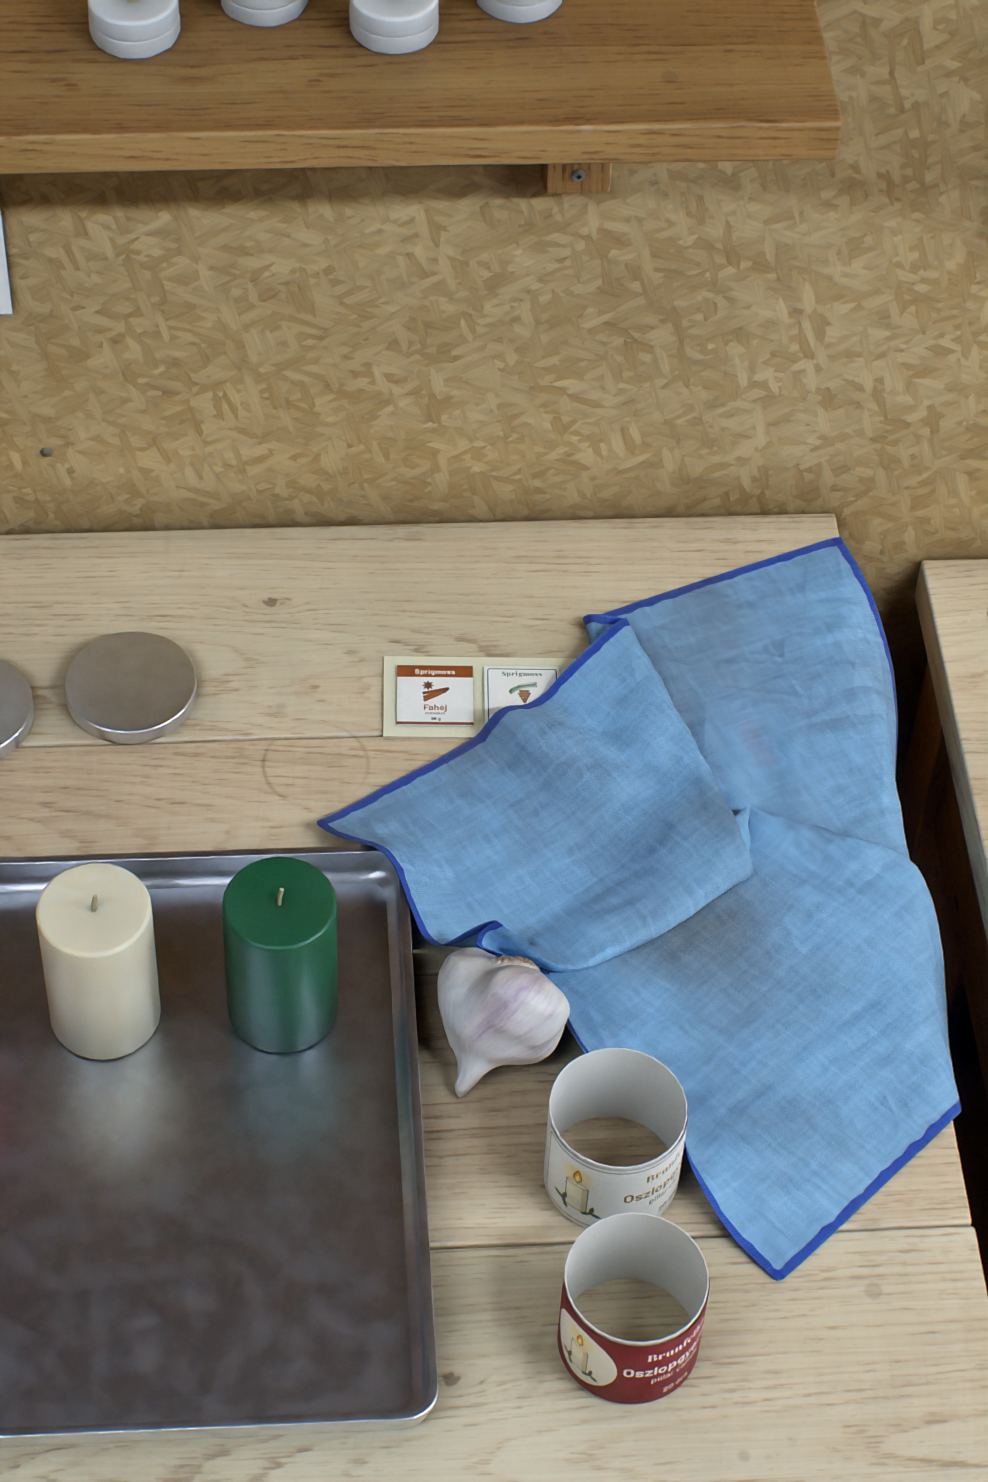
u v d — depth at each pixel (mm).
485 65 1232
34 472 1576
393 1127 1368
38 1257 1319
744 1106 1385
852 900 1455
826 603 1589
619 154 1221
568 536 1617
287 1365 1289
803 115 1217
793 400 1572
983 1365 1304
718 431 1586
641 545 1614
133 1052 1390
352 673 1549
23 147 1198
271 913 1343
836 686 1550
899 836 1491
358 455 1582
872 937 1440
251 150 1207
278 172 1434
